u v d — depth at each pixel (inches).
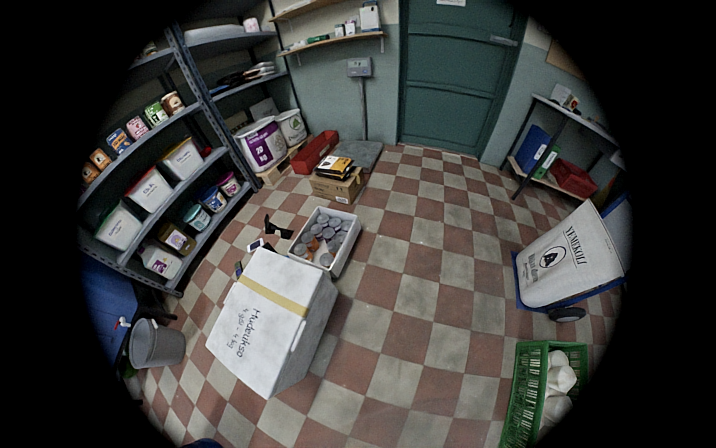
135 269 26.19
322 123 63.08
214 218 41.41
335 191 41.32
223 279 34.26
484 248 31.99
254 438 14.53
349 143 59.57
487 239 33.15
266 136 44.62
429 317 25.95
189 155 28.79
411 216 39.49
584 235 12.63
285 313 18.00
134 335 16.16
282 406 18.73
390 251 34.65
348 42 33.84
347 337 25.67
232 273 35.09
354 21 26.11
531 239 31.03
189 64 17.84
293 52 36.42
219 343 15.66
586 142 22.48
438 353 22.11
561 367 10.47
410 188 45.47
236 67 37.98
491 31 19.93
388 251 34.70
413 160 54.04
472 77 33.47
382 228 38.33
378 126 56.85
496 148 44.12
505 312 23.42
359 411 18.18
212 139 42.85
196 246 35.70
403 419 16.59
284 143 53.91
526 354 17.09
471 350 21.19
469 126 46.89
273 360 14.72
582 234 12.99
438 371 20.37
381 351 23.75
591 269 10.37
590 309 16.77
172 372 19.75
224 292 32.17
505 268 28.40
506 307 23.90
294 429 16.31
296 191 50.13
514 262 28.49
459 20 21.42
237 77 32.70
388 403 18.56
